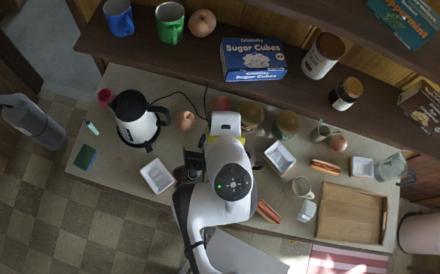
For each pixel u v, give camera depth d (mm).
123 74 1126
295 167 1104
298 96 739
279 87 739
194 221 527
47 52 2076
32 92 1817
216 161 494
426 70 433
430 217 1724
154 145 1057
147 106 868
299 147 1132
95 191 1821
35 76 1850
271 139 1125
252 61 689
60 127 1825
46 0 2241
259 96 731
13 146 1786
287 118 1058
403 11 394
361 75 798
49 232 1685
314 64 707
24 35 2099
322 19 422
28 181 1761
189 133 1088
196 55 735
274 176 1082
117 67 1132
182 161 1053
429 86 680
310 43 769
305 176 1099
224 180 474
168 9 691
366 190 1082
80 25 908
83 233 1725
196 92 1143
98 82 2055
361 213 1074
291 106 735
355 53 744
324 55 654
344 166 1135
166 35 697
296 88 746
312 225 1044
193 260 483
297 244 1894
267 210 1004
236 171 474
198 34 716
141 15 755
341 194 1087
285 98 732
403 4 385
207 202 535
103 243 1727
